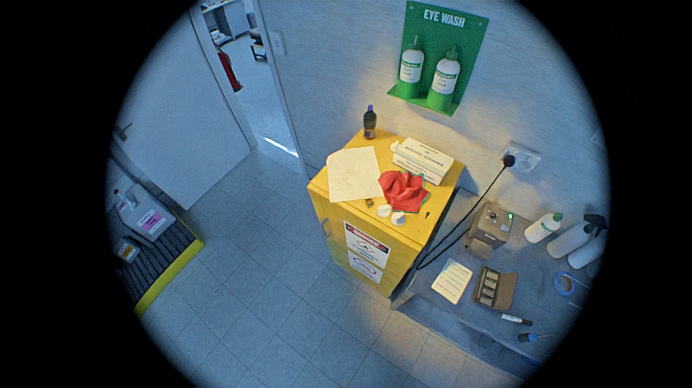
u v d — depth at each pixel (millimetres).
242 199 2111
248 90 3260
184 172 1857
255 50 4185
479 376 1281
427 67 738
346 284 1661
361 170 912
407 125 984
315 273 1710
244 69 3695
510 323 717
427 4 589
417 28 659
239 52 4180
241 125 2222
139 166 1478
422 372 1321
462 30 591
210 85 1717
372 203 806
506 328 708
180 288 1620
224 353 1374
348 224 914
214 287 1637
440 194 841
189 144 1790
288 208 2049
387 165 927
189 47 1414
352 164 932
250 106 3004
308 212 2022
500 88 656
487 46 590
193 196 2042
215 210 2042
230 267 1732
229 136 2122
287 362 1362
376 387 1279
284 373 1322
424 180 880
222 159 2168
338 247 1291
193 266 1729
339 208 845
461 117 810
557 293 761
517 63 574
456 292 789
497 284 788
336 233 1108
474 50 614
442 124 880
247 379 1288
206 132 1885
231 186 2203
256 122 2789
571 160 662
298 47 995
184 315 1503
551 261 838
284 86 1271
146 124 1402
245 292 1623
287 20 908
